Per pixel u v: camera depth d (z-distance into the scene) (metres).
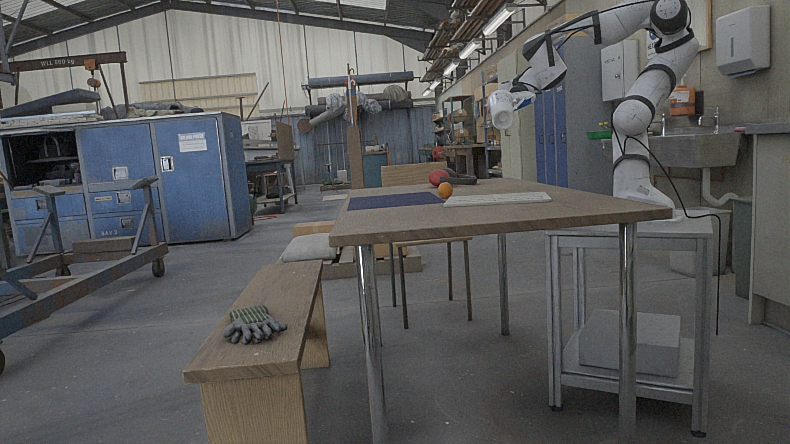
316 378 2.072
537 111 5.307
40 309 2.600
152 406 1.914
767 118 2.771
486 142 7.796
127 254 4.140
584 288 1.971
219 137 5.657
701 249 1.375
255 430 1.225
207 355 1.196
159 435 1.700
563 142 4.621
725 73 2.943
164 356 2.423
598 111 4.553
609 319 1.793
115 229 5.717
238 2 15.321
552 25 4.874
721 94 3.132
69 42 15.396
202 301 3.362
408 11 14.306
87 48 15.460
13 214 5.623
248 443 1.228
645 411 1.626
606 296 2.836
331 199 10.279
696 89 3.374
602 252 3.909
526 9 7.399
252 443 1.229
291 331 1.324
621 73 4.073
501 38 8.064
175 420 1.797
